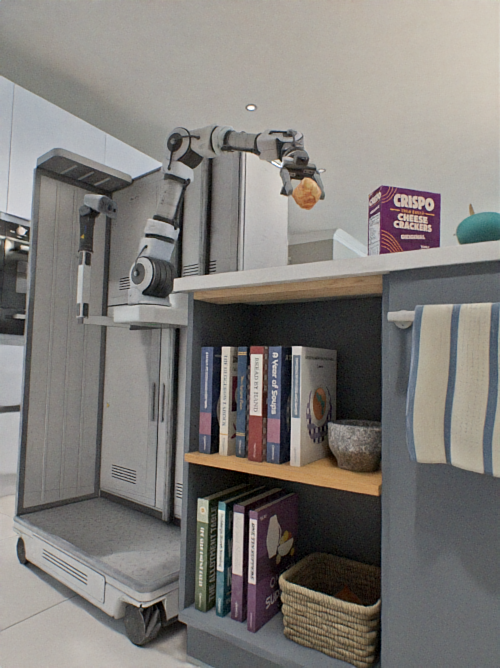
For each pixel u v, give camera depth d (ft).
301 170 3.694
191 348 3.617
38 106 8.206
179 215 5.215
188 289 3.542
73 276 5.840
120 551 4.311
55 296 5.652
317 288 3.037
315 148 11.880
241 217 4.681
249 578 3.227
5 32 7.932
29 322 5.391
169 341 5.133
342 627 2.877
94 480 5.990
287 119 10.517
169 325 4.726
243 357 3.448
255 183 4.851
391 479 2.618
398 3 7.109
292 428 3.177
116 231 6.160
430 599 2.461
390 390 2.656
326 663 2.872
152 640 3.809
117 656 3.591
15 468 7.732
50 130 8.398
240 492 3.840
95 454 6.011
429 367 2.327
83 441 5.886
